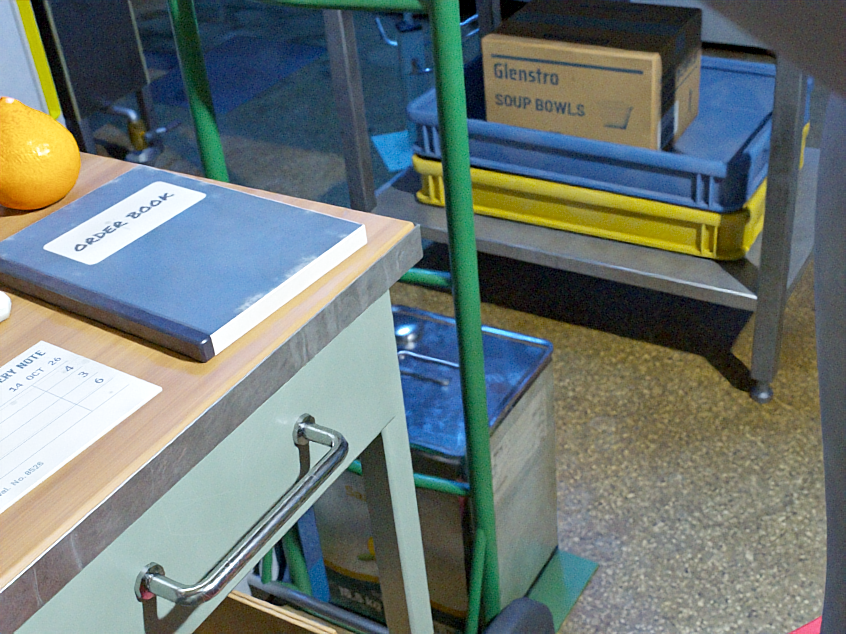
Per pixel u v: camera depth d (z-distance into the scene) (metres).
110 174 0.863
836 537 0.368
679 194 1.769
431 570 1.361
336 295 0.695
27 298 0.720
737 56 3.008
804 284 2.081
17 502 0.557
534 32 1.887
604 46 1.807
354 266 0.718
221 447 0.637
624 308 2.066
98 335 0.677
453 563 1.332
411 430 1.278
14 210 0.826
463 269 1.053
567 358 1.955
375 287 0.730
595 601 1.501
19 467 0.576
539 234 1.919
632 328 2.012
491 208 1.977
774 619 1.450
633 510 1.635
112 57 2.596
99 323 0.688
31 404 0.621
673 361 1.921
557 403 1.854
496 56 1.885
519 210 1.948
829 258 0.328
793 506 1.613
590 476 1.703
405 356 1.400
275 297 0.678
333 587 1.489
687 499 1.644
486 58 1.896
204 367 0.640
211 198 0.783
